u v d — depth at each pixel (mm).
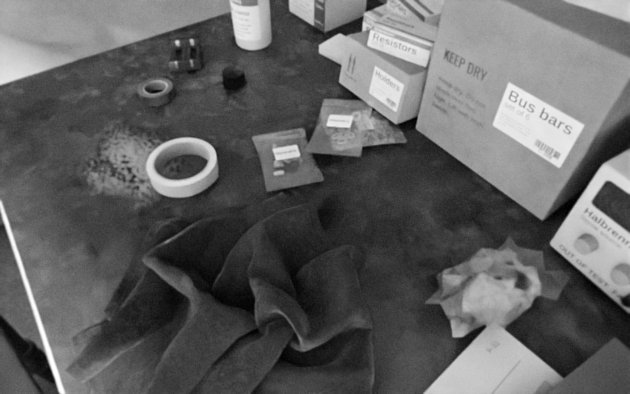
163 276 484
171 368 429
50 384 1256
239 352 452
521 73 536
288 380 446
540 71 516
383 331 511
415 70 676
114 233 599
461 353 494
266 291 474
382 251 582
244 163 686
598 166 628
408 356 492
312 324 475
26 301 1423
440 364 486
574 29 474
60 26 1338
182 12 1529
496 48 548
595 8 498
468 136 650
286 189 651
